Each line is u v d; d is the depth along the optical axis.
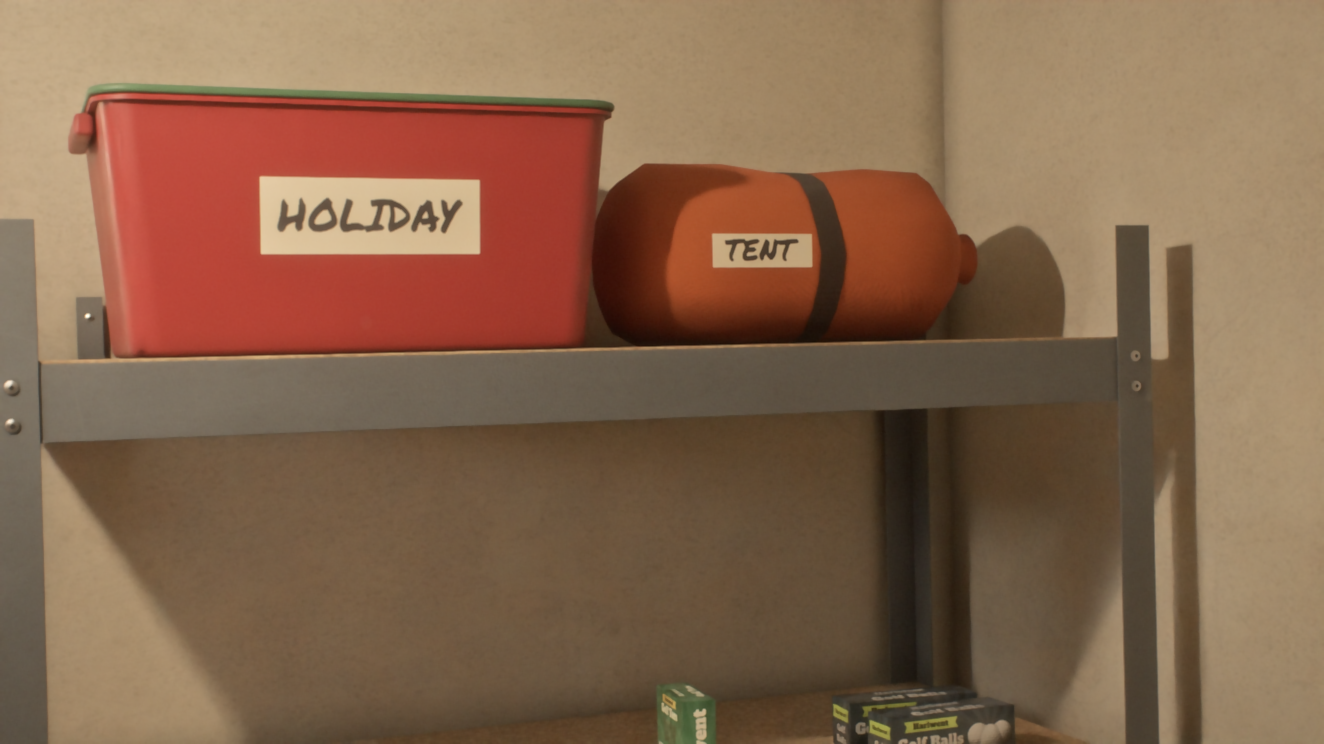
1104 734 1.716
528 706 1.798
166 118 1.294
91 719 1.640
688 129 1.859
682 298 1.516
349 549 1.728
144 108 1.287
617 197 1.568
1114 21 1.669
